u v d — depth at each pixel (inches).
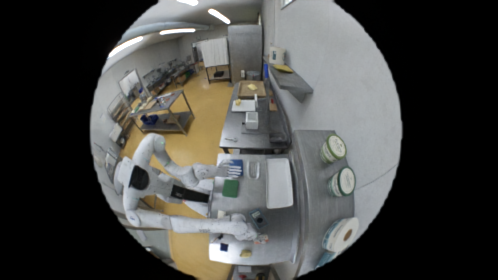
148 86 123.38
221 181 28.12
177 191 21.39
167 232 26.27
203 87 142.62
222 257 10.49
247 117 37.91
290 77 24.19
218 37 179.08
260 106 49.11
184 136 81.73
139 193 7.84
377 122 4.12
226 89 131.49
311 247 3.33
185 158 67.98
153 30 25.07
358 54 4.02
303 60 21.84
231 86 135.61
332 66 11.44
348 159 9.69
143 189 9.58
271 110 46.25
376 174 3.10
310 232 5.03
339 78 10.65
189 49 194.90
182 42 170.25
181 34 133.59
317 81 18.01
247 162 32.16
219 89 132.93
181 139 79.62
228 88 133.15
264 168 30.60
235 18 111.18
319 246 2.94
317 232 4.70
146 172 11.44
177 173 15.63
